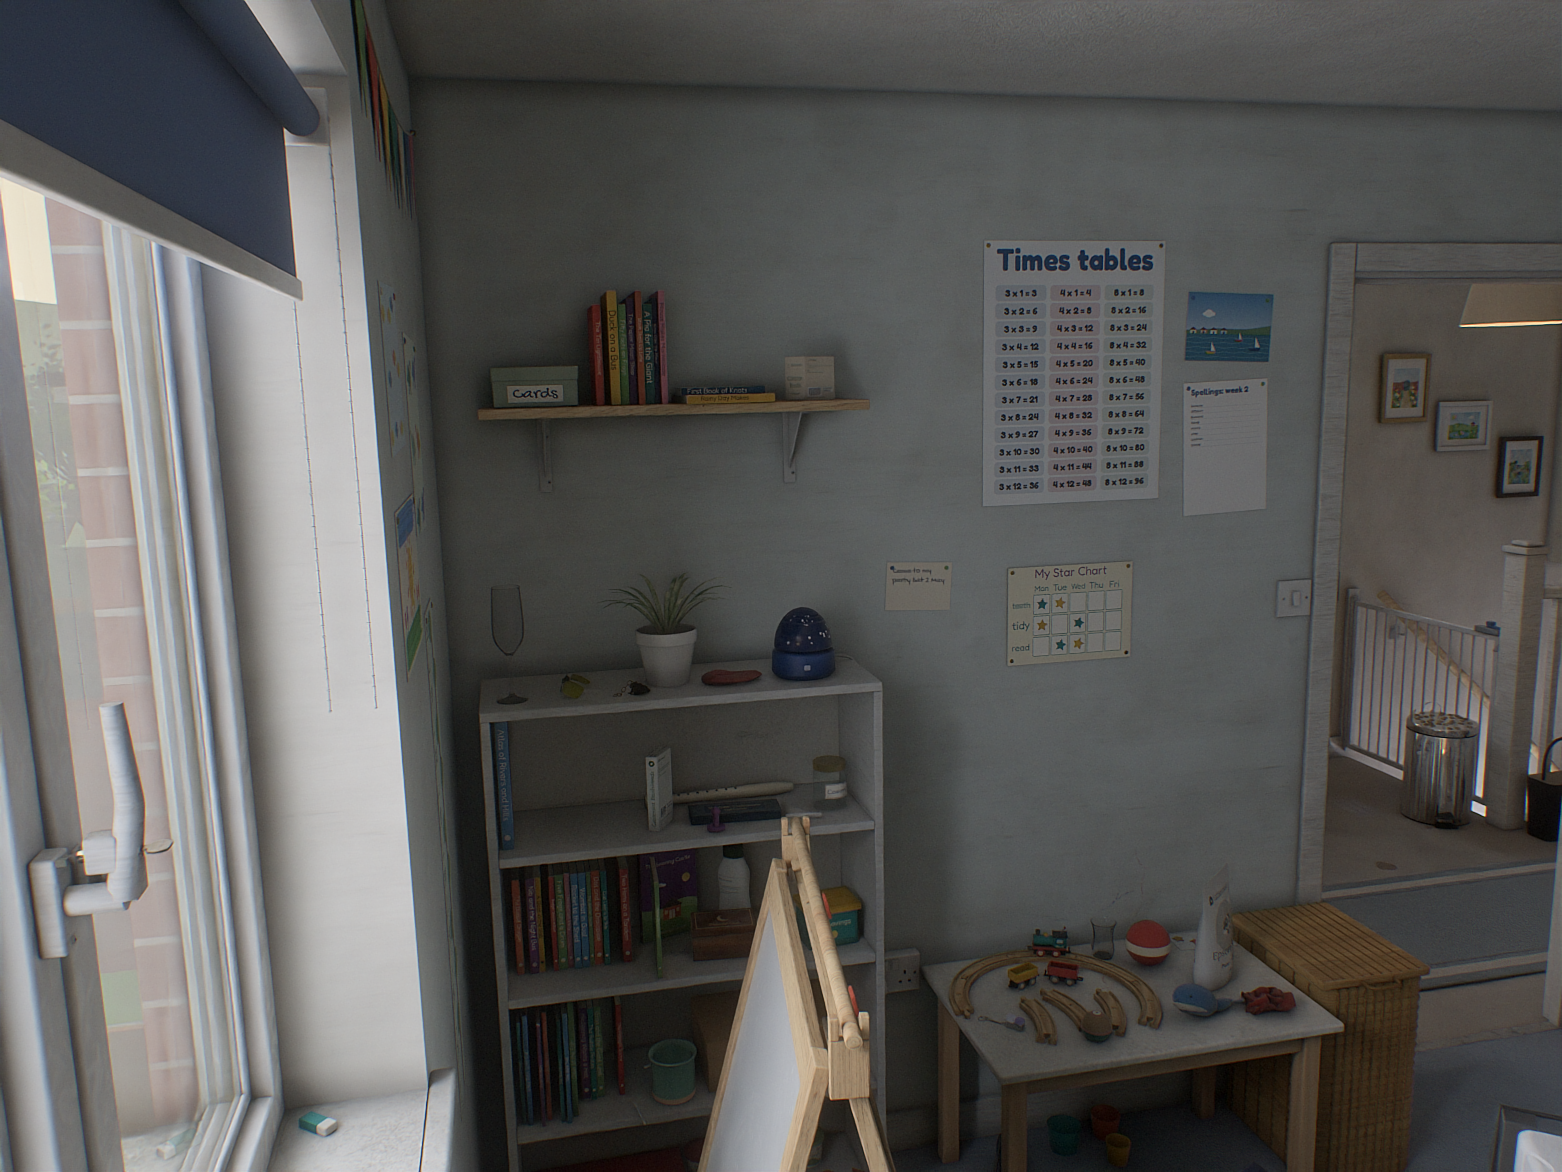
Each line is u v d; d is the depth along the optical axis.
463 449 2.372
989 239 2.540
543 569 2.444
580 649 2.487
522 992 2.308
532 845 2.297
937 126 2.478
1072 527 2.688
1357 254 2.721
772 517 2.532
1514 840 4.587
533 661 2.469
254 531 1.308
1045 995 2.589
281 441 1.299
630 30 1.981
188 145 0.821
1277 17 1.992
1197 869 2.903
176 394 1.217
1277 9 1.948
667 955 2.444
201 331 1.239
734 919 2.451
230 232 0.936
